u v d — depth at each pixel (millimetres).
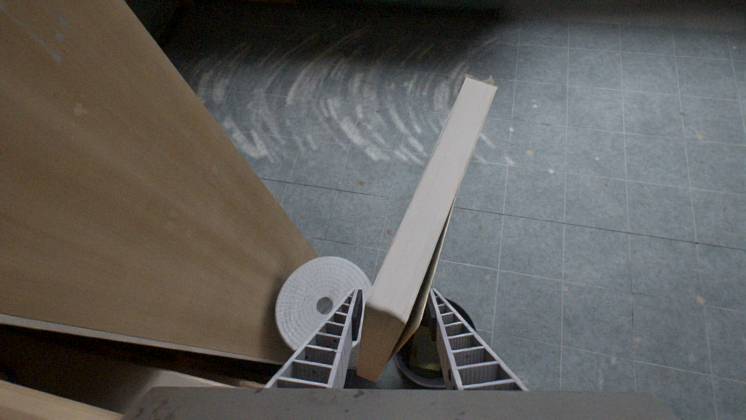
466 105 217
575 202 1464
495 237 1440
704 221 1387
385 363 240
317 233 1518
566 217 1444
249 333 837
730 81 1611
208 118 588
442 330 140
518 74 1735
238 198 708
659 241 1374
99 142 414
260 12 2072
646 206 1431
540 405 69
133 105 450
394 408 69
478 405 69
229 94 1858
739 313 1256
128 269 480
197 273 620
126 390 574
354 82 1811
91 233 421
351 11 2006
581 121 1604
